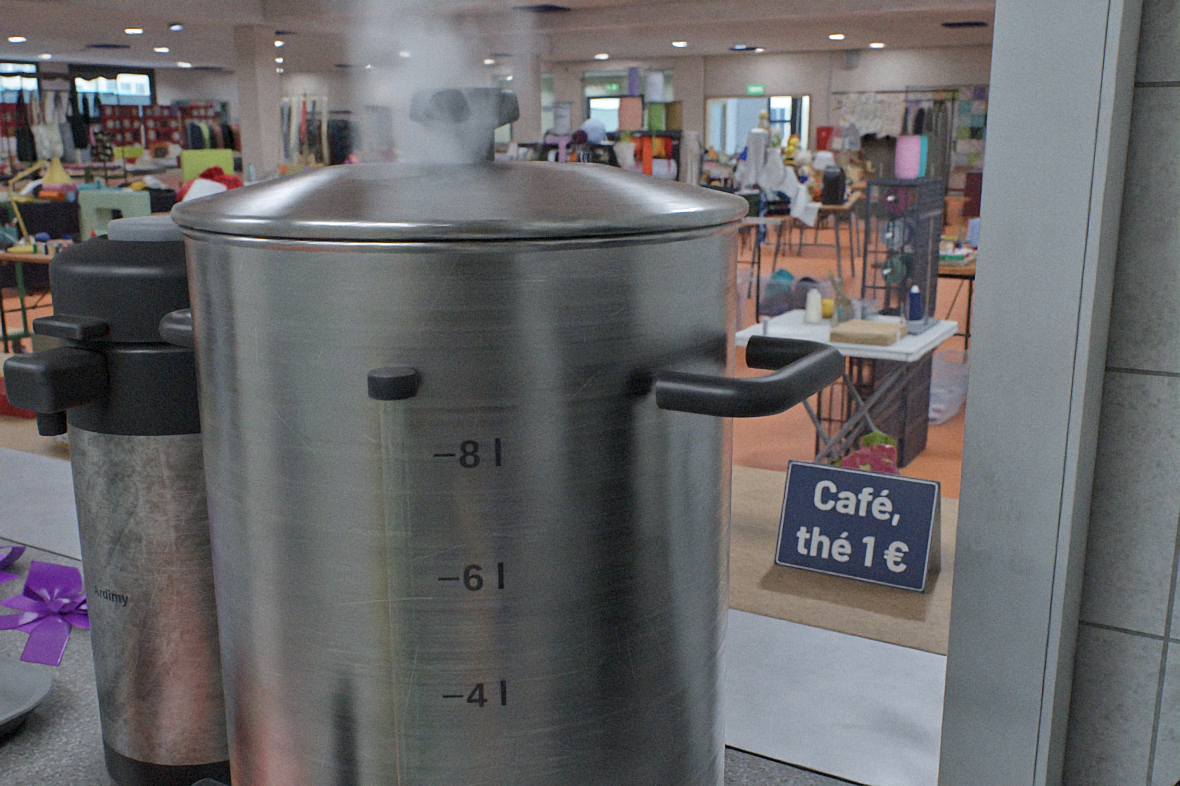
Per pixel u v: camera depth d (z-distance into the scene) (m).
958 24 16.827
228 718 0.464
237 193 0.418
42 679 0.835
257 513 0.405
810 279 8.126
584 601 0.399
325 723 0.408
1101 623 0.643
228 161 8.414
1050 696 0.576
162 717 0.700
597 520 0.394
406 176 0.401
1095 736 0.658
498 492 0.379
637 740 0.424
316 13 12.898
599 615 0.403
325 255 0.365
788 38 19.584
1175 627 0.623
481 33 15.421
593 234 0.367
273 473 0.395
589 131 6.256
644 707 0.424
